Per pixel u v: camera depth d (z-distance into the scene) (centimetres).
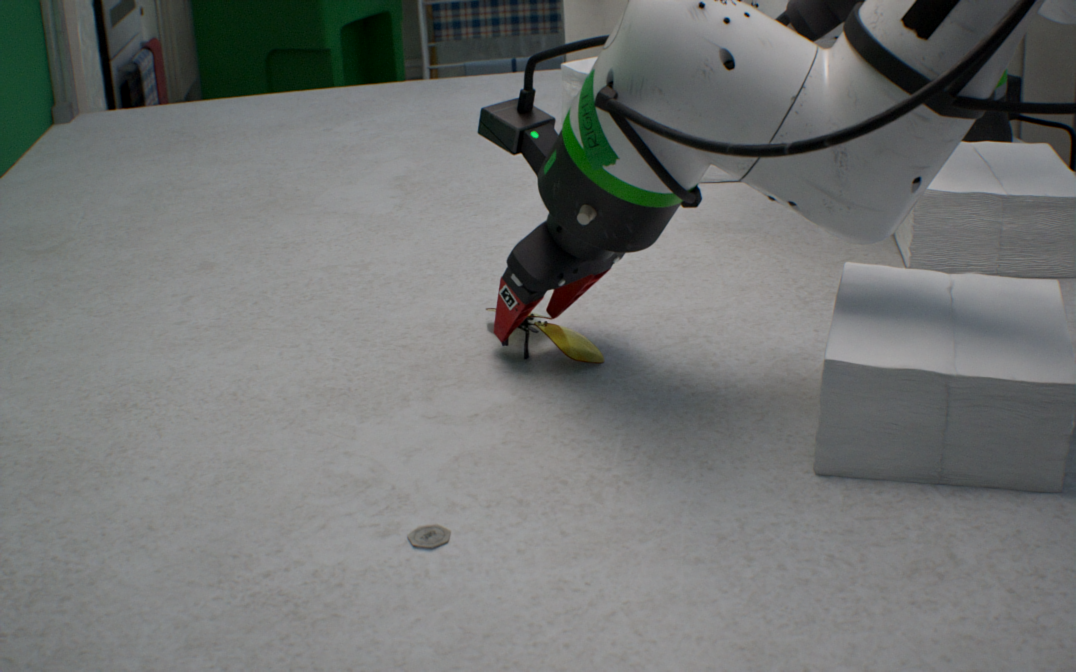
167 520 82.8
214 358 106.7
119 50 406.9
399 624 71.3
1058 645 65.4
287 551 78.8
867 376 80.3
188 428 95.0
